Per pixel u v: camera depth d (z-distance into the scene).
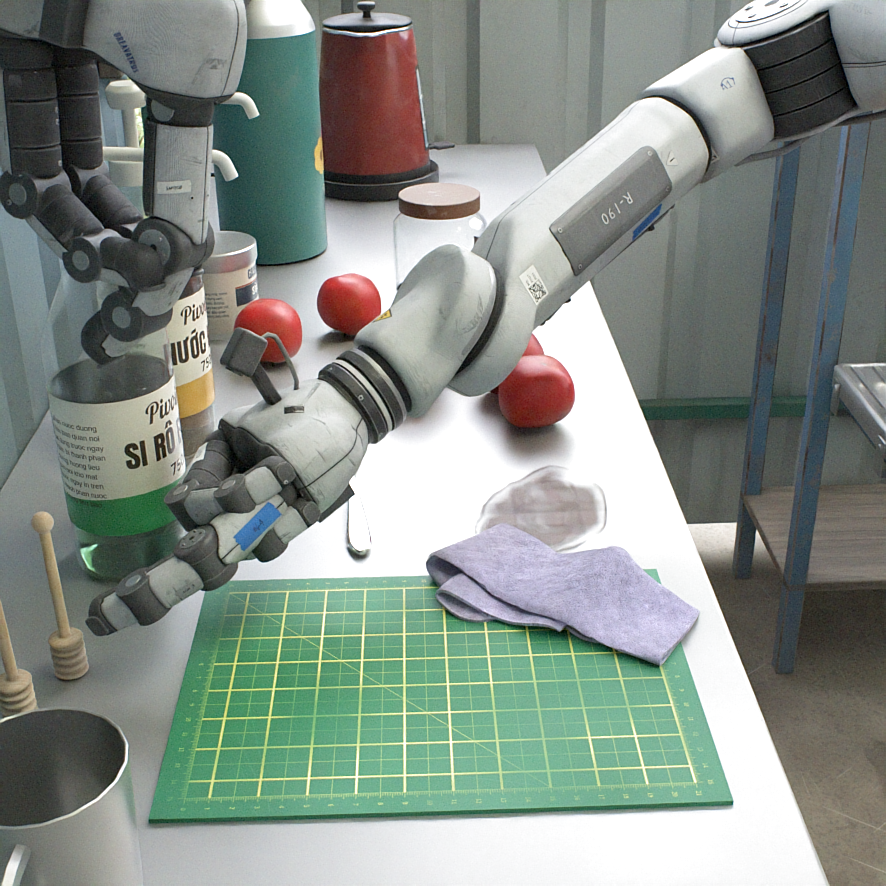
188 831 0.623
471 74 1.962
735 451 2.272
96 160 0.577
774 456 2.304
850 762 1.821
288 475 0.722
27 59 0.528
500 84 1.956
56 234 0.548
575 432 1.018
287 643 0.759
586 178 0.855
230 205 1.381
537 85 1.959
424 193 1.237
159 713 0.706
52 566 0.704
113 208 0.574
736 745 0.675
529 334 0.808
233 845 0.614
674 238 2.100
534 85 1.958
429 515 0.901
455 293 0.782
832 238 1.681
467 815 0.631
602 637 0.748
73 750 0.588
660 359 2.186
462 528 0.884
